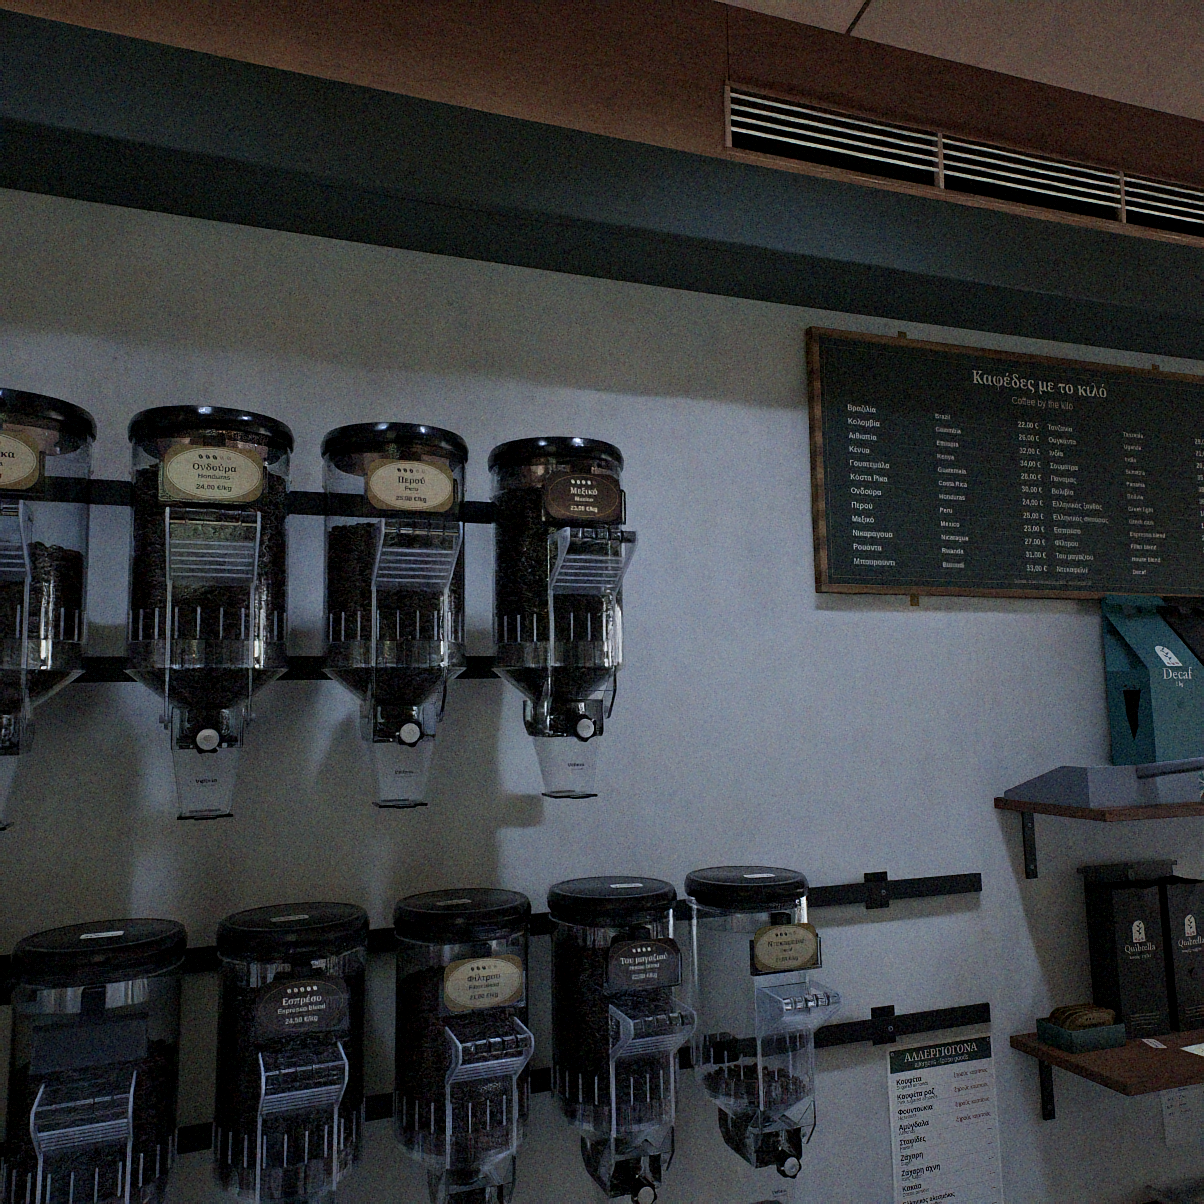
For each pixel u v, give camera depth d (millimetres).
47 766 1271
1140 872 1847
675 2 1730
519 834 1476
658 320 1645
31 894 1252
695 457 1644
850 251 1582
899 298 1726
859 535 1729
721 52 1754
